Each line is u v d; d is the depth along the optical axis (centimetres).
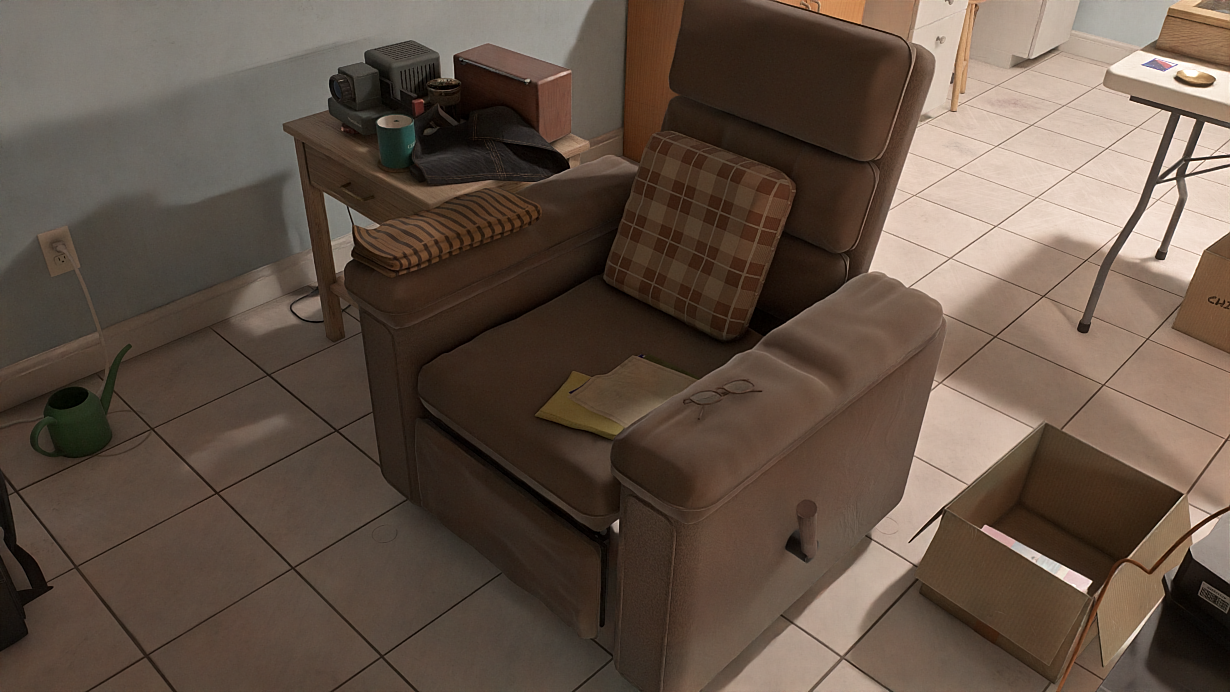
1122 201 359.8
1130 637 200.7
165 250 262.0
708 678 177.6
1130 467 206.2
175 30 240.1
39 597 200.7
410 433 201.6
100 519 218.5
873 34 176.4
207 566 208.6
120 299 258.6
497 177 220.5
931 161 382.6
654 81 351.8
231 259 277.3
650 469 146.5
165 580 205.2
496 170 221.4
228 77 254.7
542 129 229.5
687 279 194.6
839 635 199.0
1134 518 210.0
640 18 344.7
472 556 213.0
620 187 217.2
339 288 264.0
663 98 352.1
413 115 225.4
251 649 192.1
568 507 167.7
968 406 260.1
